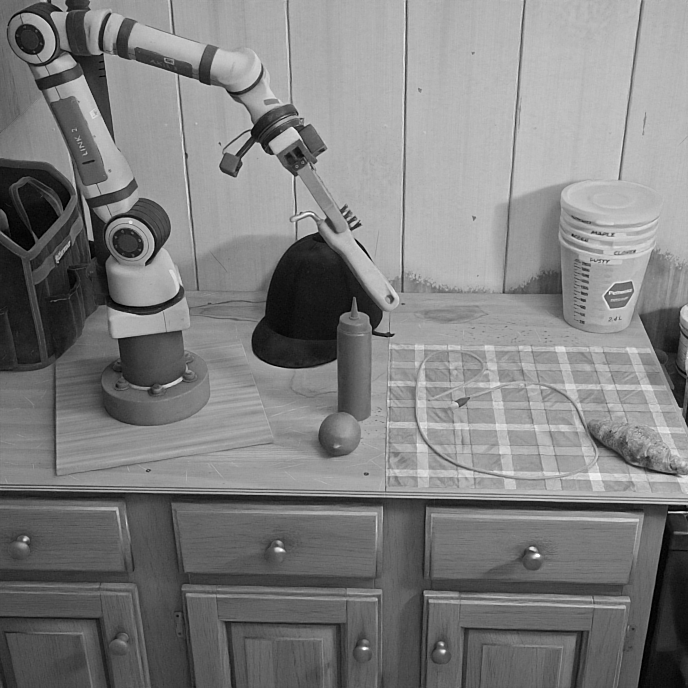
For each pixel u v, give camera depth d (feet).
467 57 5.843
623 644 5.219
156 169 6.273
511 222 6.322
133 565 5.170
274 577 5.184
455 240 6.396
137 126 6.146
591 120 5.986
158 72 5.980
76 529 5.010
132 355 5.145
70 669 5.488
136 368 5.176
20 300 5.574
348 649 5.309
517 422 5.249
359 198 6.295
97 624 5.368
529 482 4.808
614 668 5.272
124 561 5.107
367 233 6.406
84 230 6.341
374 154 6.154
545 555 4.936
